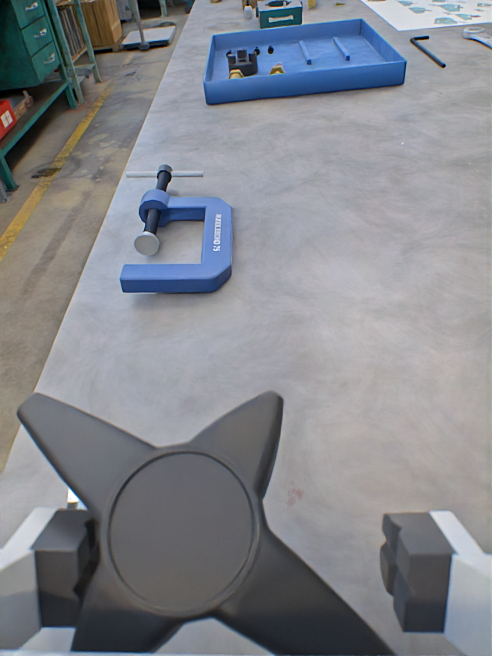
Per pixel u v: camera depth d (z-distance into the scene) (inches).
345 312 11.04
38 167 106.45
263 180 16.46
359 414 8.91
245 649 6.30
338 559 7.03
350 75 22.06
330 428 8.74
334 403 9.15
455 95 20.78
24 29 107.95
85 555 3.68
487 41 25.80
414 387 9.24
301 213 14.55
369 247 12.86
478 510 7.35
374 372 9.62
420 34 29.28
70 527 3.76
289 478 8.09
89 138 116.83
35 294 70.20
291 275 12.29
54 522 3.83
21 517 8.04
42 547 3.51
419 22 31.61
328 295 11.55
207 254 12.39
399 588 3.68
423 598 3.52
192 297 12.03
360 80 22.21
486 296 10.95
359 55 26.45
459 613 3.41
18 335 63.61
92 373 10.40
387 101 21.02
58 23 124.12
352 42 28.76
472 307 10.73
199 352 10.55
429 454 8.15
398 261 12.27
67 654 2.24
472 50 25.68
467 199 14.20
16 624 3.38
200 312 11.56
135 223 15.13
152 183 17.18
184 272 11.81
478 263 11.88
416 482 7.80
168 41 191.39
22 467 8.78
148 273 11.79
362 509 7.56
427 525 3.81
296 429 8.80
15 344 62.31
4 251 80.43
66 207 90.20
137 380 10.12
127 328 11.40
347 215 14.19
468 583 3.33
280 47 29.55
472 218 13.41
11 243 82.18
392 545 3.90
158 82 147.71
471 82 21.85
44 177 101.87
